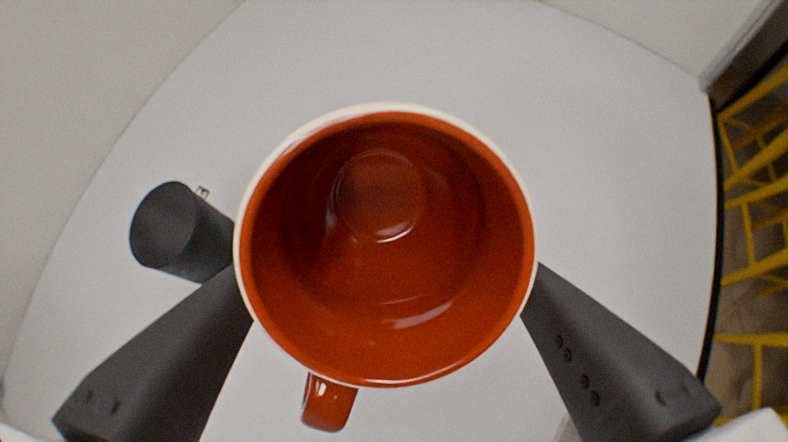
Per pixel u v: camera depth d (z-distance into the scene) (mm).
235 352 80
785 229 949
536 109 567
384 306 150
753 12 387
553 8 695
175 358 54
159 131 586
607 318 69
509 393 396
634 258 456
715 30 488
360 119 75
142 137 584
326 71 616
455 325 111
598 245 468
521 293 90
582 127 551
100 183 546
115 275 468
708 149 533
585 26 670
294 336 92
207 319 69
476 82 593
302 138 74
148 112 612
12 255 390
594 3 629
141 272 470
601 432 51
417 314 133
